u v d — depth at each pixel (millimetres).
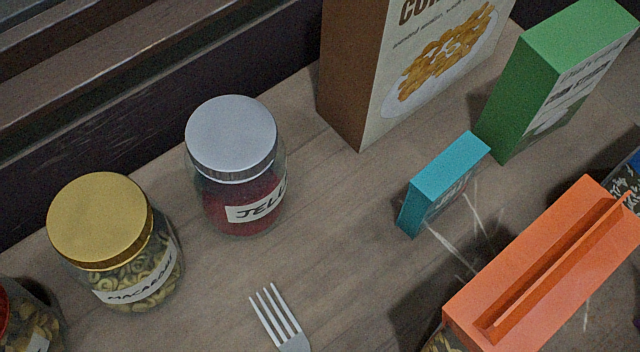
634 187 431
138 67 506
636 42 1811
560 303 342
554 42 465
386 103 543
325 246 543
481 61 638
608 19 477
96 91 495
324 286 526
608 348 506
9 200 519
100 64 470
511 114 526
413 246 545
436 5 461
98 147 544
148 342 502
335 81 535
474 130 592
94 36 483
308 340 505
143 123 560
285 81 627
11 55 446
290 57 639
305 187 570
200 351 499
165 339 503
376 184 573
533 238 360
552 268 329
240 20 546
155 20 492
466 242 548
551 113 531
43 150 500
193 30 496
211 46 546
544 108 506
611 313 520
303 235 548
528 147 593
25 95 456
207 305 517
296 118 606
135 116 545
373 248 543
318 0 595
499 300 341
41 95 456
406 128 603
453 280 531
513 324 335
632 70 1762
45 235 544
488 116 558
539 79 475
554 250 353
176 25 490
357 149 583
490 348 330
